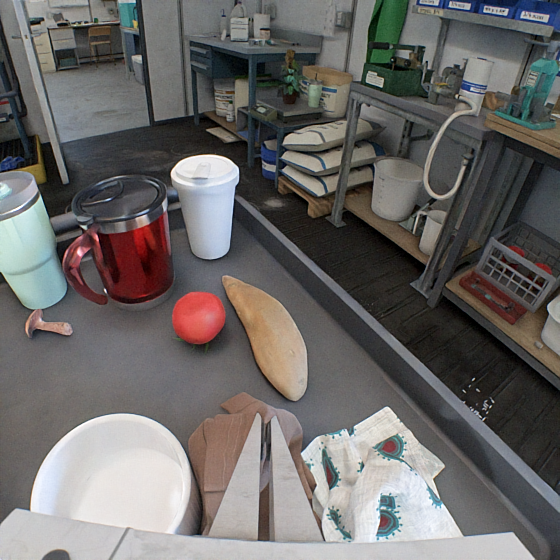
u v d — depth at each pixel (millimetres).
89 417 346
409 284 1753
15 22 2307
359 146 2151
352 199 2128
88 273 518
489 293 1469
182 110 3504
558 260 1492
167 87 3279
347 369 413
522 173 1575
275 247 548
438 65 1737
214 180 460
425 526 262
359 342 436
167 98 3346
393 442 332
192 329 387
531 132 964
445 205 2041
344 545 79
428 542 79
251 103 2439
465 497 298
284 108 2223
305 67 2396
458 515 286
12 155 2492
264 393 384
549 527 257
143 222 385
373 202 1999
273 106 2248
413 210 2075
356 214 2018
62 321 443
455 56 1648
